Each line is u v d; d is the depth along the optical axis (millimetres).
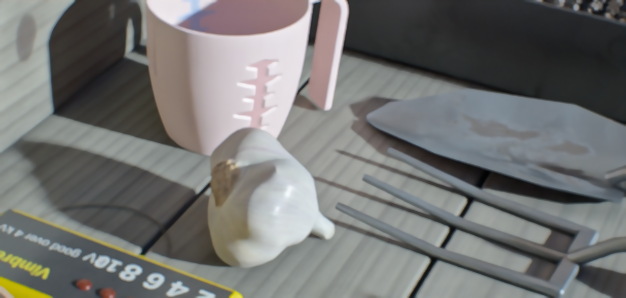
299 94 773
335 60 738
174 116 698
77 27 731
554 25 746
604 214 690
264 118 696
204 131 695
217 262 630
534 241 664
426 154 727
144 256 630
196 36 659
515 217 681
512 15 754
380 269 635
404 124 747
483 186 705
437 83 797
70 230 604
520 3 747
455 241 659
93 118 733
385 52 808
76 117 733
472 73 790
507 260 649
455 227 685
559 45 752
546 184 700
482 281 633
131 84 768
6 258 581
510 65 775
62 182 677
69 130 720
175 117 698
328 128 743
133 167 694
